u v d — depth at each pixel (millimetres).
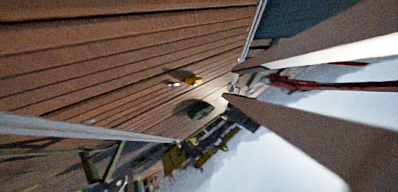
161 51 190
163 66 216
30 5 88
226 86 566
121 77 179
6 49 95
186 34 196
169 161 2346
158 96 275
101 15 123
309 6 298
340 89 2752
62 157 799
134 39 151
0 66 100
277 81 4121
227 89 624
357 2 243
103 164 1260
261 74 2818
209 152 1845
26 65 109
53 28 103
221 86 518
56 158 772
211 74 367
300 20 331
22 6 86
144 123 327
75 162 930
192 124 701
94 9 111
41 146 639
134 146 1427
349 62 444
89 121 200
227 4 206
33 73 115
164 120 400
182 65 250
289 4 325
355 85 2460
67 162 869
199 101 480
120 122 259
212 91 491
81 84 150
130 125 291
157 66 207
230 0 202
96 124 217
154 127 389
